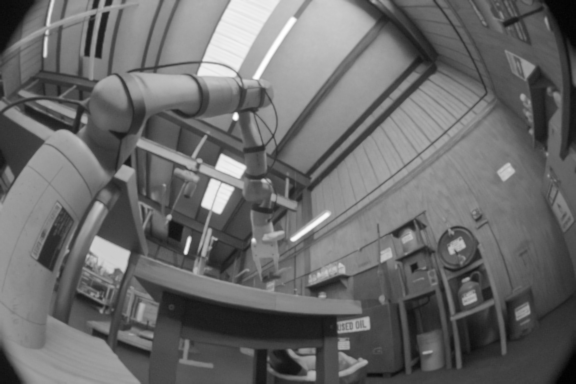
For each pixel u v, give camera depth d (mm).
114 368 96
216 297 329
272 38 3116
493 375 299
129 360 863
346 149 4337
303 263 4145
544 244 617
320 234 4342
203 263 760
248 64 3582
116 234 555
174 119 4029
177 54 3277
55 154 80
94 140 153
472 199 1557
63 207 89
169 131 4982
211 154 5590
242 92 374
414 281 1514
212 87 294
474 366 558
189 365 1441
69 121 3647
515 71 597
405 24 2015
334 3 2404
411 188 2429
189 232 9512
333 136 4824
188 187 3330
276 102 4269
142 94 167
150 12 2225
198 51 3284
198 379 1054
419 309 1587
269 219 653
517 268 850
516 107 949
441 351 972
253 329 377
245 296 362
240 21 2812
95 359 87
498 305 666
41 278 54
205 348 3172
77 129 142
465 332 1017
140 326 3523
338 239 3464
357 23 2662
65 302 154
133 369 727
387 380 1041
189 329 305
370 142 3870
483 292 882
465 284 909
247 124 551
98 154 162
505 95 1040
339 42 3052
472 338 975
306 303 426
